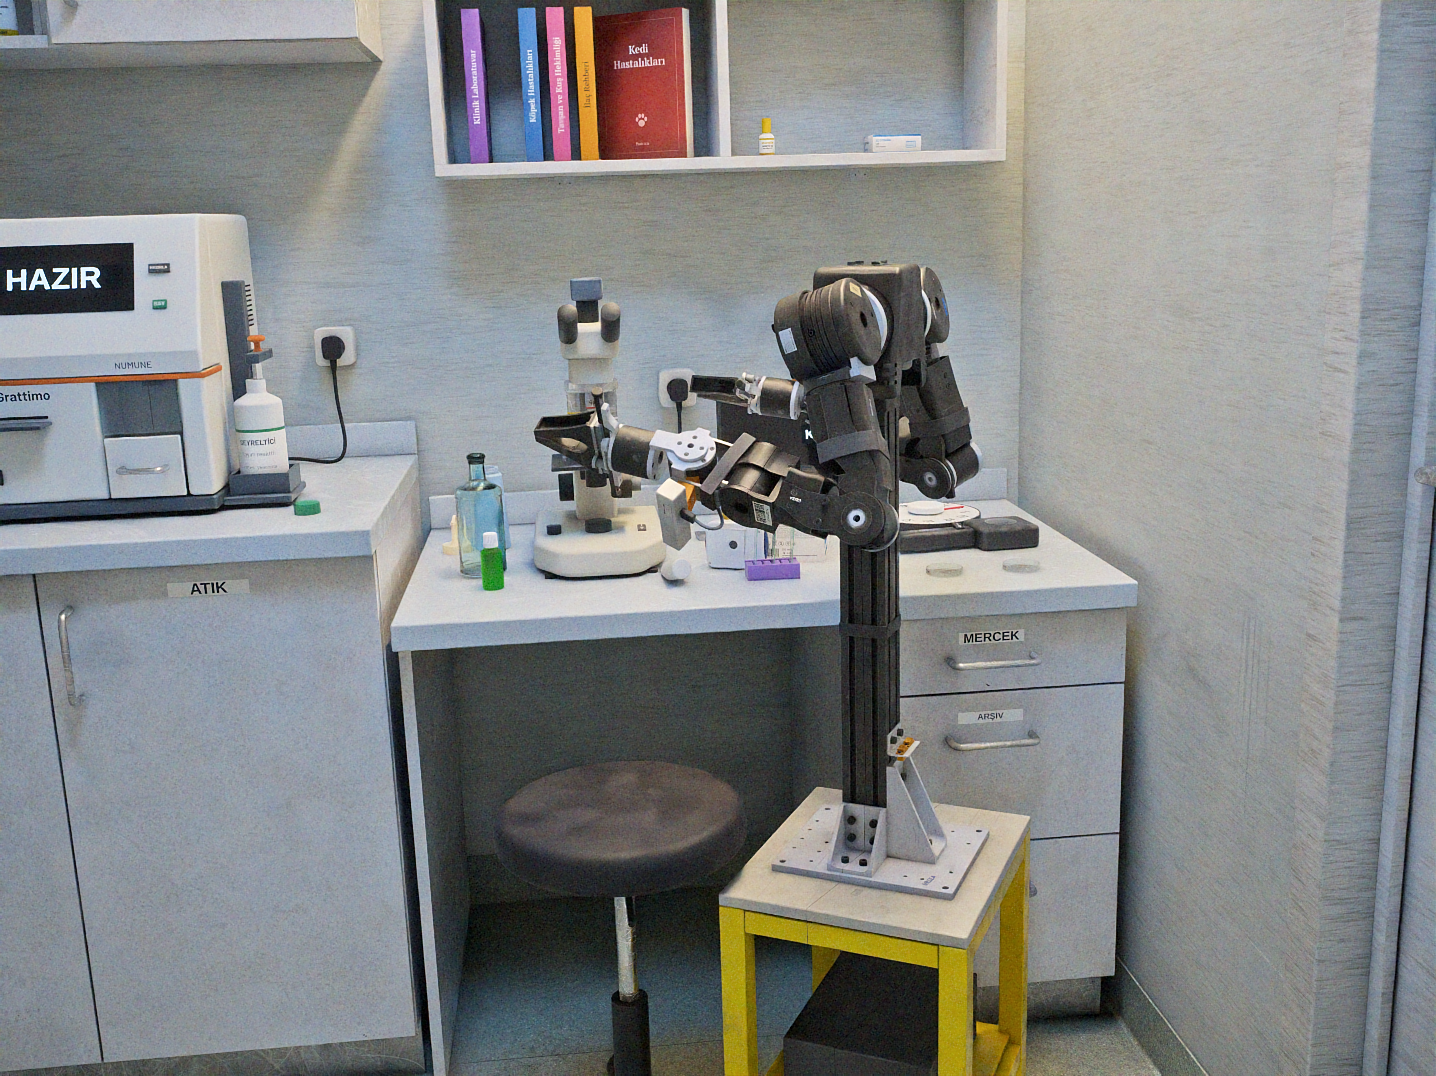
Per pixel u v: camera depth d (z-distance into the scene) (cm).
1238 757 185.3
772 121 252.3
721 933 178.6
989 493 268.6
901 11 250.5
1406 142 145.8
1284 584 170.8
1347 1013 167.9
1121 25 210.6
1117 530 222.8
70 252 201.0
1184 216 192.7
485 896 277.9
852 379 155.9
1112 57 214.6
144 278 201.7
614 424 162.1
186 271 202.3
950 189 258.2
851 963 202.8
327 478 233.7
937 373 185.5
